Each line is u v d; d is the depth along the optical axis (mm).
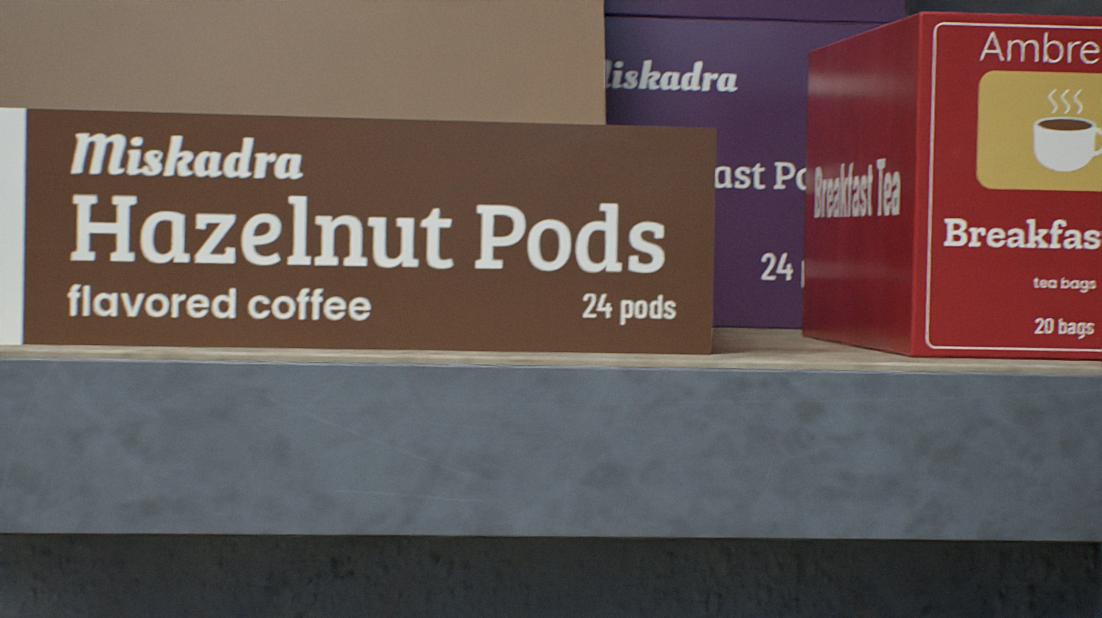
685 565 1073
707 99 843
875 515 613
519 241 625
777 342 726
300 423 596
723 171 845
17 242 609
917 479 614
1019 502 617
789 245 848
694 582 1074
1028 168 644
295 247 618
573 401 603
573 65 798
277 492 595
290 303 618
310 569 1054
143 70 778
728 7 844
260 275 617
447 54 793
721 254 845
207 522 594
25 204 609
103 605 1045
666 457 606
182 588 1048
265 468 595
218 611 1050
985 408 615
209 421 593
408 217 621
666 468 606
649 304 630
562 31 800
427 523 600
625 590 1070
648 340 630
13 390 587
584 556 1068
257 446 595
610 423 604
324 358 598
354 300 620
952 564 1087
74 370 589
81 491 590
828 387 610
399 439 598
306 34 788
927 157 641
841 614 1082
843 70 725
